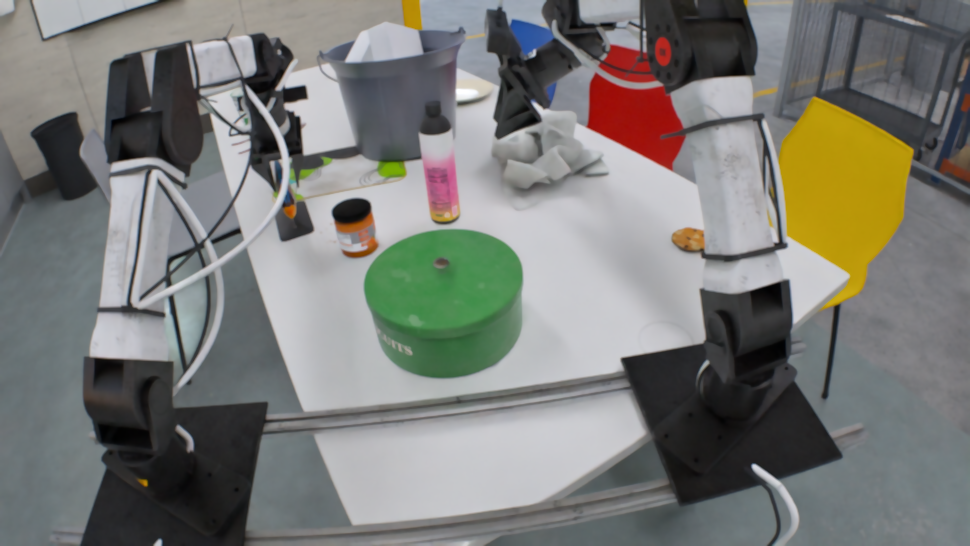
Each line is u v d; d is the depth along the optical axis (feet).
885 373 4.678
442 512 1.567
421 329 1.853
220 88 1.785
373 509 1.577
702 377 1.716
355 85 3.252
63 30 8.197
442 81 3.374
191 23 9.762
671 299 2.330
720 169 1.432
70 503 3.802
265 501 4.003
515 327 2.098
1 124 8.267
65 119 8.863
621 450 1.723
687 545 3.565
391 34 3.400
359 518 1.551
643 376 1.871
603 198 3.076
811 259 2.511
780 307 1.468
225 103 5.154
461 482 1.655
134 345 1.331
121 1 8.633
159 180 1.437
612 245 2.689
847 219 3.804
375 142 3.505
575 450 1.734
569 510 1.486
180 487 1.493
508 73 2.252
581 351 2.108
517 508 1.502
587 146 3.672
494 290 1.997
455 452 1.751
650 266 2.533
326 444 1.785
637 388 1.828
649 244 2.682
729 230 1.449
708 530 3.643
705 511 3.778
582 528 3.770
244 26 10.453
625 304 2.321
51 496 3.831
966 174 7.116
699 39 1.367
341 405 1.930
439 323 1.866
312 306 2.405
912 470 3.739
